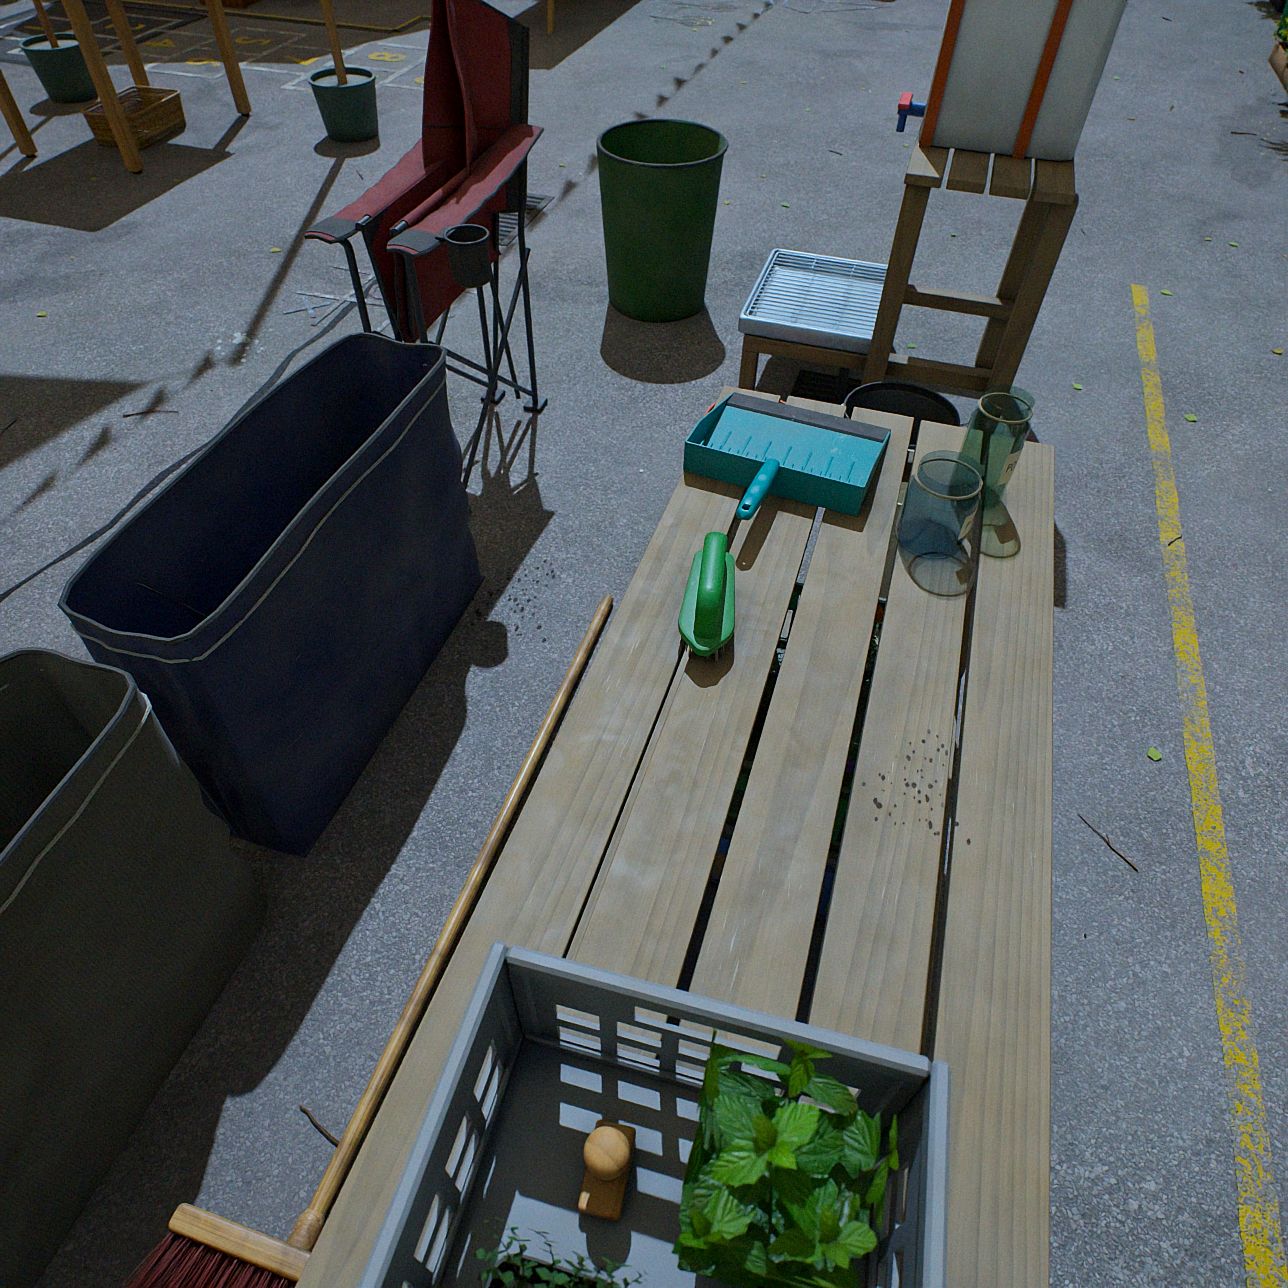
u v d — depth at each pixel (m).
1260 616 1.881
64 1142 1.059
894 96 4.190
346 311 2.720
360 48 4.602
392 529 1.465
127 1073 1.141
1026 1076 0.693
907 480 1.287
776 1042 0.559
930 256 3.033
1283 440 2.320
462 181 1.766
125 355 2.533
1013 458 1.102
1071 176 1.791
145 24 4.864
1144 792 1.579
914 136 3.827
